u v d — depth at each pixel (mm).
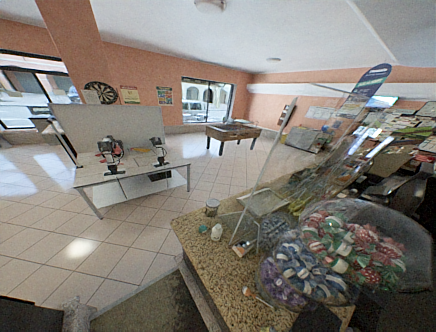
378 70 1656
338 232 294
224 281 514
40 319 646
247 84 6100
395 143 1736
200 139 5207
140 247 1486
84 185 1391
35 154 3155
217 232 609
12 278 1173
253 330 411
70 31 1455
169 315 972
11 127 3451
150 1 1724
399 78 3217
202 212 806
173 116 5236
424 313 1090
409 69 3083
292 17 1797
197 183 2631
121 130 2131
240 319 429
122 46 3496
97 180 1471
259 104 6211
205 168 3191
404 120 3284
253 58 3770
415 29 969
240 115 6990
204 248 618
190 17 2007
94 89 1787
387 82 3363
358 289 504
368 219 711
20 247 1394
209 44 3013
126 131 2176
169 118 5202
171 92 4709
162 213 1921
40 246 1417
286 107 5251
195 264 563
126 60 3682
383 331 983
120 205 1992
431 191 1648
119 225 1702
